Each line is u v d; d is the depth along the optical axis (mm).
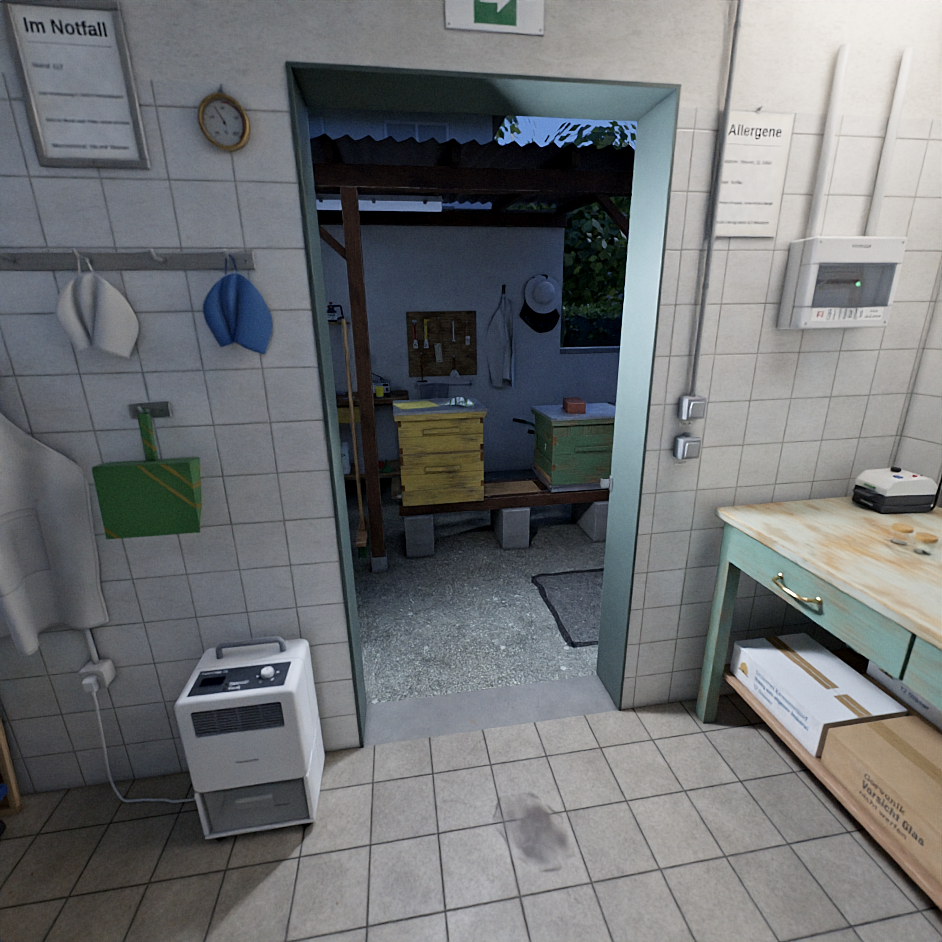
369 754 1688
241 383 1298
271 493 1399
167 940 1186
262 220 1195
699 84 1259
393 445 4616
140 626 1456
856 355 1567
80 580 1348
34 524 1303
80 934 1201
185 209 1163
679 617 1772
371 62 1135
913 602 1054
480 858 1354
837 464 1681
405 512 3037
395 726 1803
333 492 1423
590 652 2185
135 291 1197
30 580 1324
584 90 1249
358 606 2574
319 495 1423
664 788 1547
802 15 1249
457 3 1125
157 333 1232
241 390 1304
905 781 1186
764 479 1652
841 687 1489
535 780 1581
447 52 1153
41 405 1238
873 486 1539
